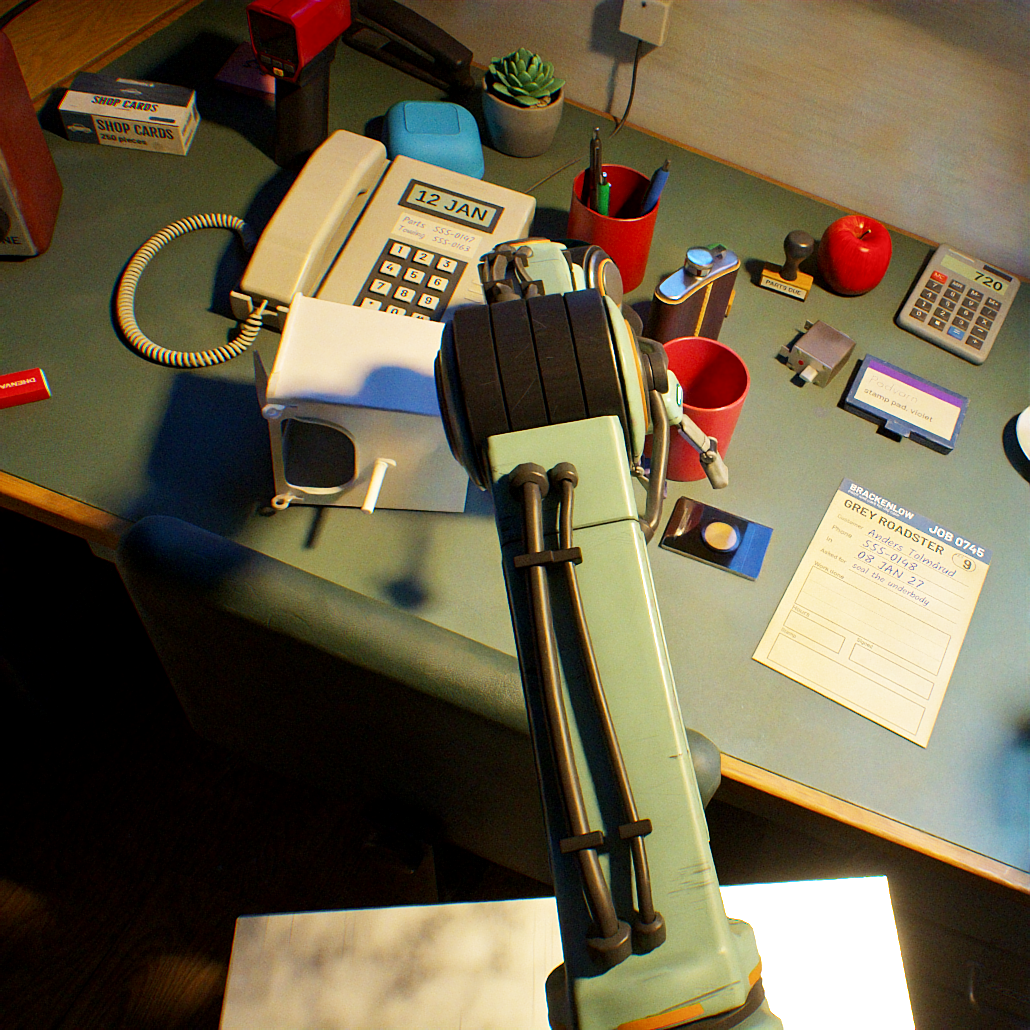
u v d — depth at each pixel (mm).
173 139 952
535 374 332
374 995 562
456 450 346
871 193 1157
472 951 586
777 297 1046
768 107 1116
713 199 1118
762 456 913
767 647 795
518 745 592
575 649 308
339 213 882
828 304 1058
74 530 742
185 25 1084
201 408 806
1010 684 829
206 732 758
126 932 1210
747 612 812
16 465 741
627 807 288
